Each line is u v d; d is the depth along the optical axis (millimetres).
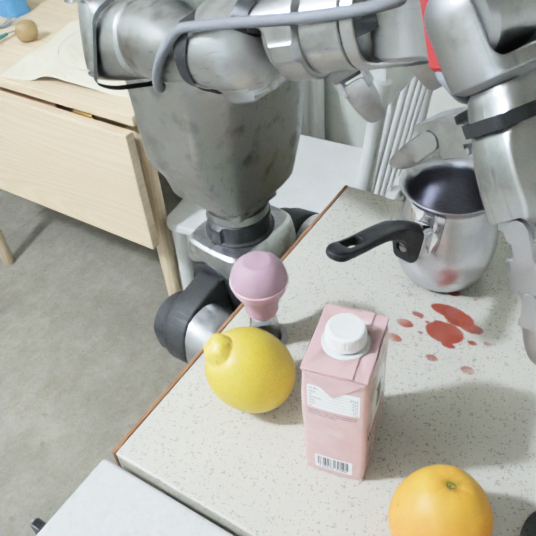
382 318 452
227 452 523
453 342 583
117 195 1381
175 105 703
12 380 1757
